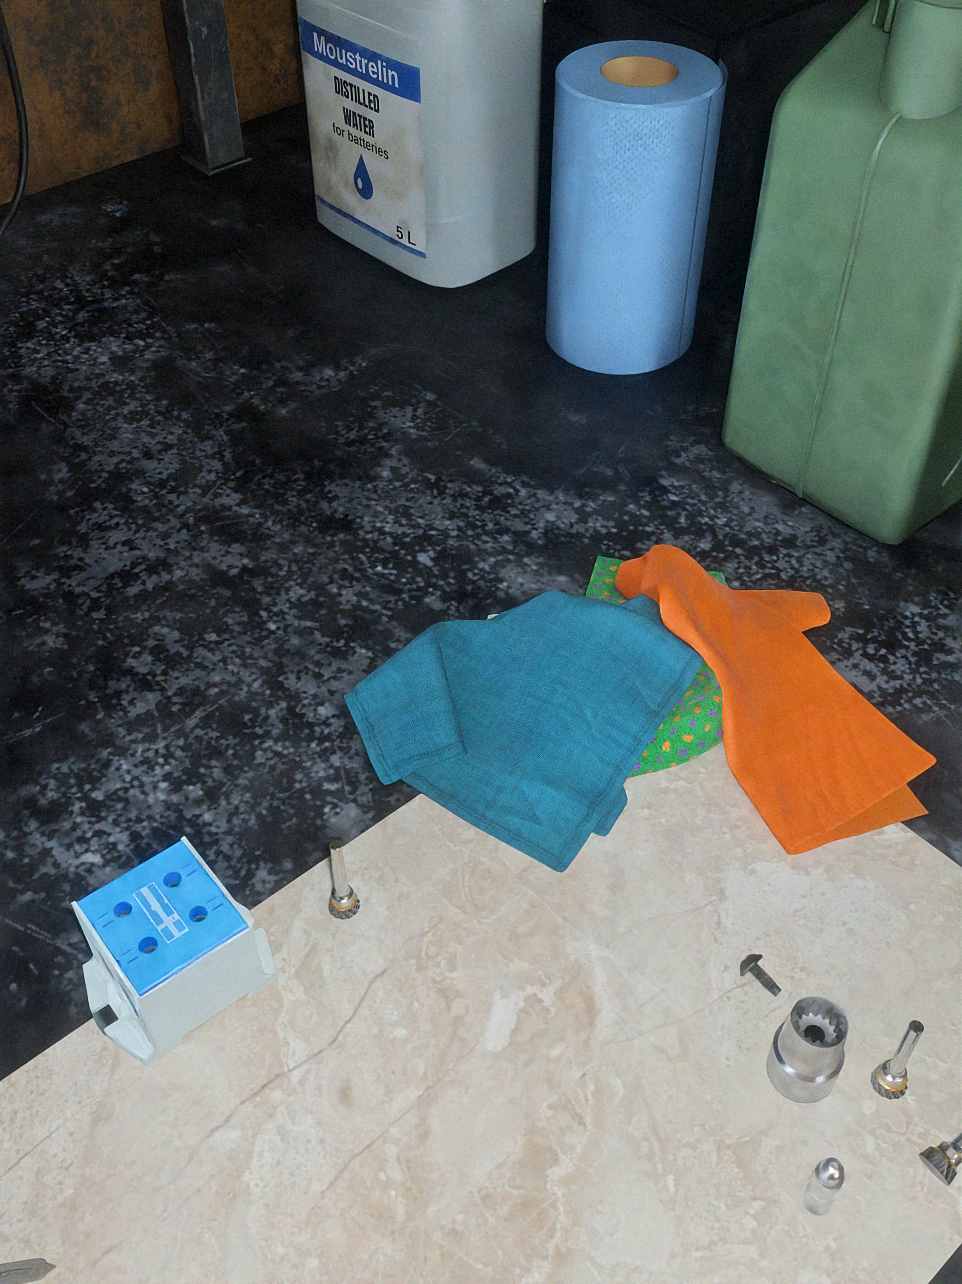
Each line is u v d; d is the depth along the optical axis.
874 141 0.663
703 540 0.808
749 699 0.684
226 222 1.106
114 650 0.742
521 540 0.809
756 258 0.760
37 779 0.675
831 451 0.787
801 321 0.756
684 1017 0.576
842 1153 0.532
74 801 0.665
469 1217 0.514
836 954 0.598
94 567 0.793
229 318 0.996
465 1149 0.534
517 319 0.993
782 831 0.637
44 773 0.678
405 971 0.593
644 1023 0.574
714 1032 0.570
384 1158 0.531
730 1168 0.528
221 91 1.132
